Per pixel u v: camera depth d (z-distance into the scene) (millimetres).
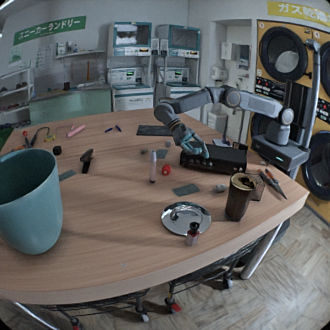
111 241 575
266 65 1955
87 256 512
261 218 678
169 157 1058
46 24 2102
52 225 458
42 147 1108
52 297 388
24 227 372
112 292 471
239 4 1956
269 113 980
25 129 1401
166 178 891
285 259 1300
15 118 2604
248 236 650
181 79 3433
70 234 575
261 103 946
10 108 2272
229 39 2820
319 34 1135
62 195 740
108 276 463
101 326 834
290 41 1962
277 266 1253
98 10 2398
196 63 3170
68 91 2494
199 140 832
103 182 840
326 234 1446
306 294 921
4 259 405
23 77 2376
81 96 2519
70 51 2494
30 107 2252
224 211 716
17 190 570
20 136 1269
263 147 1096
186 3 2893
